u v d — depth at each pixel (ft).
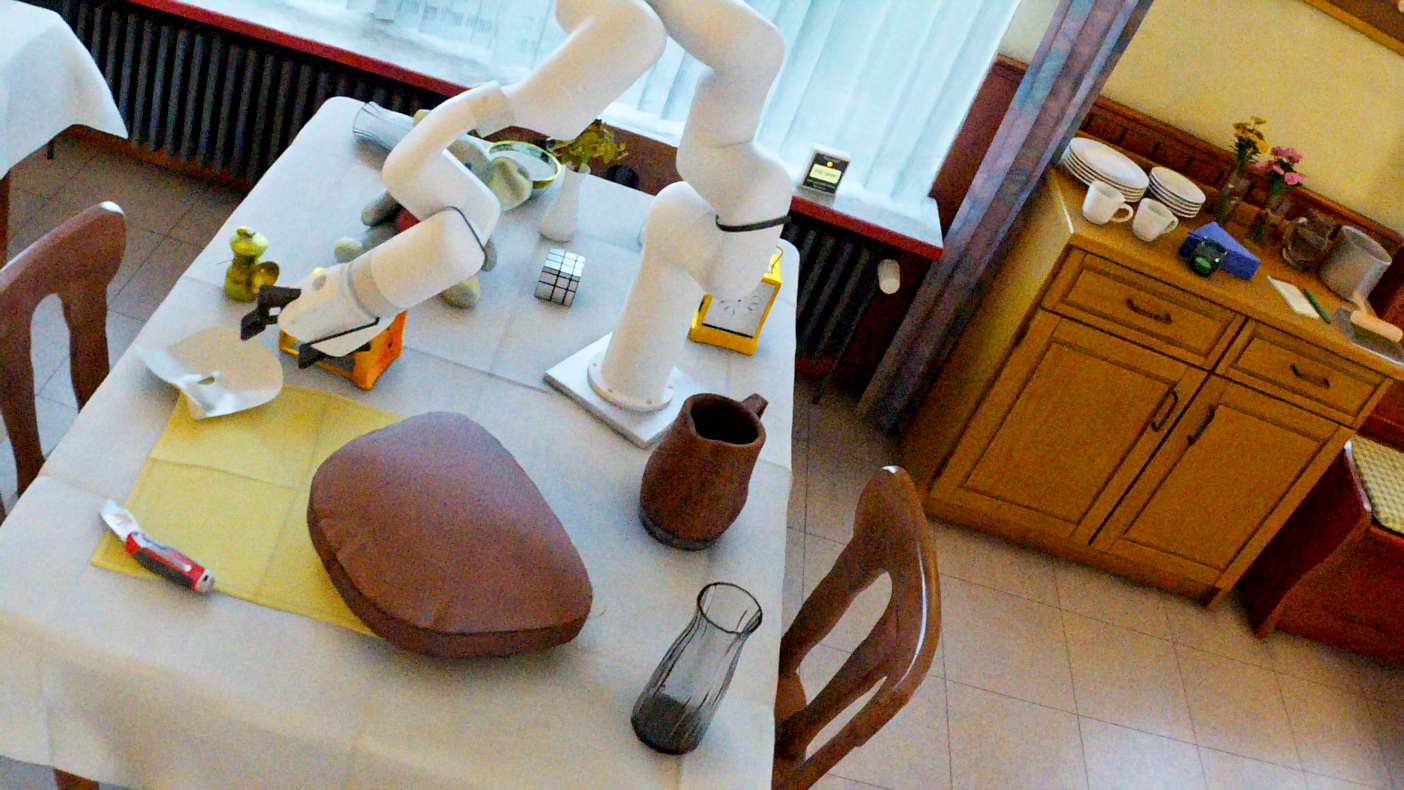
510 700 4.228
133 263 9.097
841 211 9.044
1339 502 9.463
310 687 3.990
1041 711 8.584
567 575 4.286
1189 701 9.162
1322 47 8.648
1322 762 9.079
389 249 4.216
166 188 9.959
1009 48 8.998
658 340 5.409
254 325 4.467
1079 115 8.652
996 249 9.407
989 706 8.466
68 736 4.039
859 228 9.063
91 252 5.177
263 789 4.077
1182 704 9.110
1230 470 9.144
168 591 4.074
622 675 4.477
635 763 4.193
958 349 9.777
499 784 3.963
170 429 4.638
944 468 9.357
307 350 4.719
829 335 9.923
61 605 3.863
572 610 4.268
